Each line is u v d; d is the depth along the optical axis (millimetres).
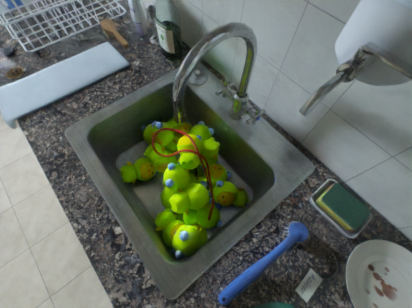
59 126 604
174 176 584
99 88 669
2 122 1677
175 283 437
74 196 516
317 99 215
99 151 643
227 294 420
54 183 530
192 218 617
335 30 362
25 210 1381
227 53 620
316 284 442
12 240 1300
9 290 1186
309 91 472
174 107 401
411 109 340
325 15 361
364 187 504
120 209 502
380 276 446
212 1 549
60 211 1381
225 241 474
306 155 576
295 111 540
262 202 515
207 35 329
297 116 544
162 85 675
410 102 336
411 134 361
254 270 431
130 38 777
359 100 397
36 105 627
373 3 208
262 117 629
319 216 504
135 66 714
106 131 653
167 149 744
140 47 756
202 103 667
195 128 693
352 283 428
